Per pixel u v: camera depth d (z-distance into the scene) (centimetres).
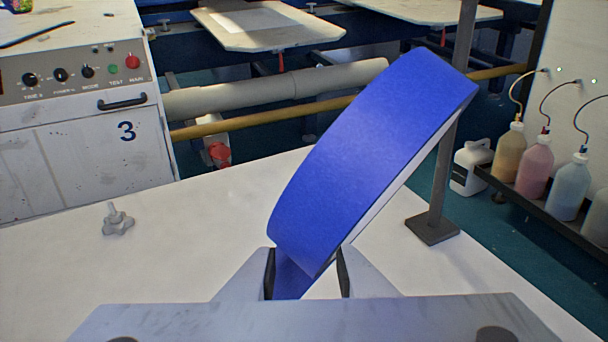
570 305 146.1
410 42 388.5
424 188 212.2
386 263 56.6
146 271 56.6
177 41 193.8
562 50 151.6
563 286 153.7
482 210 195.1
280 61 157.6
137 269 57.0
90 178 104.8
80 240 62.5
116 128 101.4
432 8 182.8
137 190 111.7
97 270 57.0
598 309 144.0
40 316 50.3
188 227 64.5
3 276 56.3
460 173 200.7
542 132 154.9
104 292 53.5
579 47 145.2
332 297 51.9
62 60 95.9
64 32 110.9
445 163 55.0
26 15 136.7
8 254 60.1
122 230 62.9
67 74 94.1
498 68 177.0
